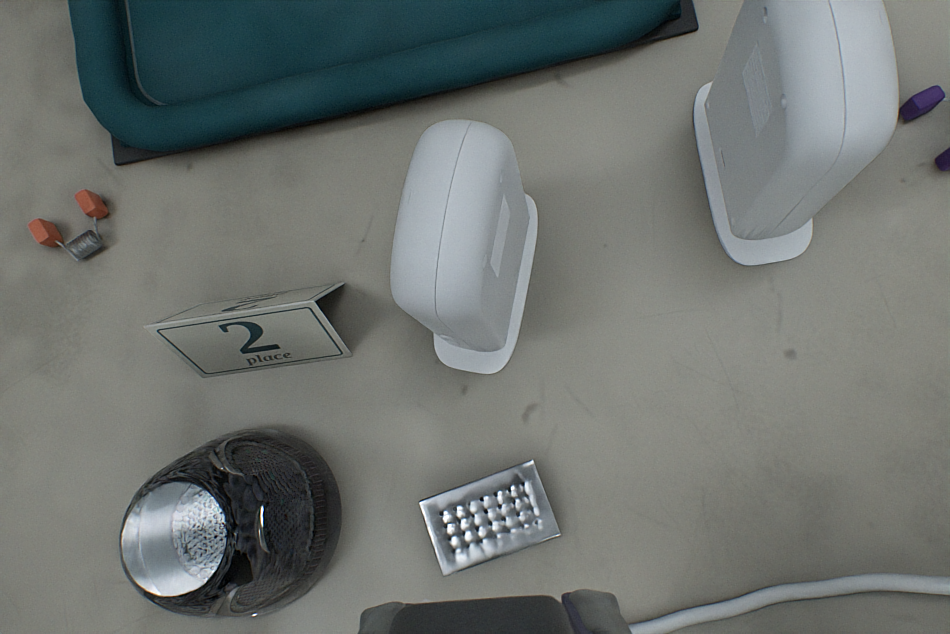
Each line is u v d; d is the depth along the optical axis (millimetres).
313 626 336
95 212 372
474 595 328
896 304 323
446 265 233
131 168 384
